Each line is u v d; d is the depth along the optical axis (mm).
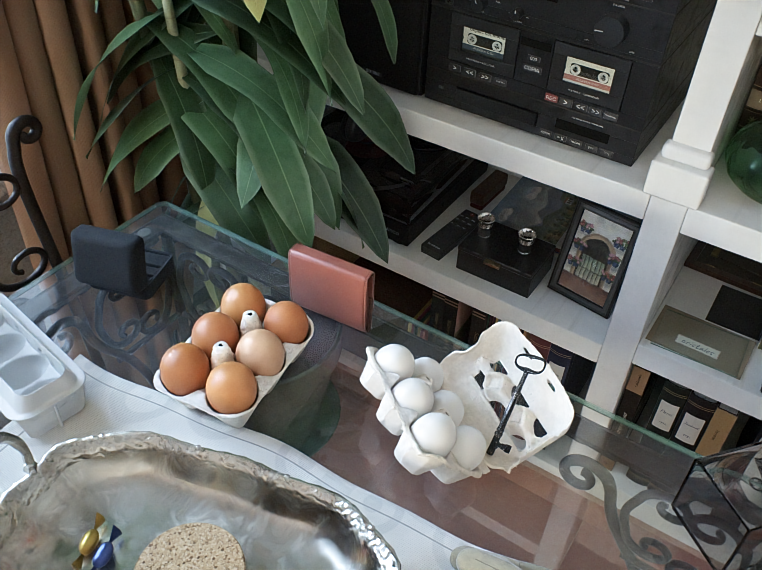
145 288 913
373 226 1204
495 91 1190
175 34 988
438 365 797
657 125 1181
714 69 973
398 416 708
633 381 1348
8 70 997
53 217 1156
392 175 1433
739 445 1496
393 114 1153
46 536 654
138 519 679
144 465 700
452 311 1494
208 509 686
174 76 1038
